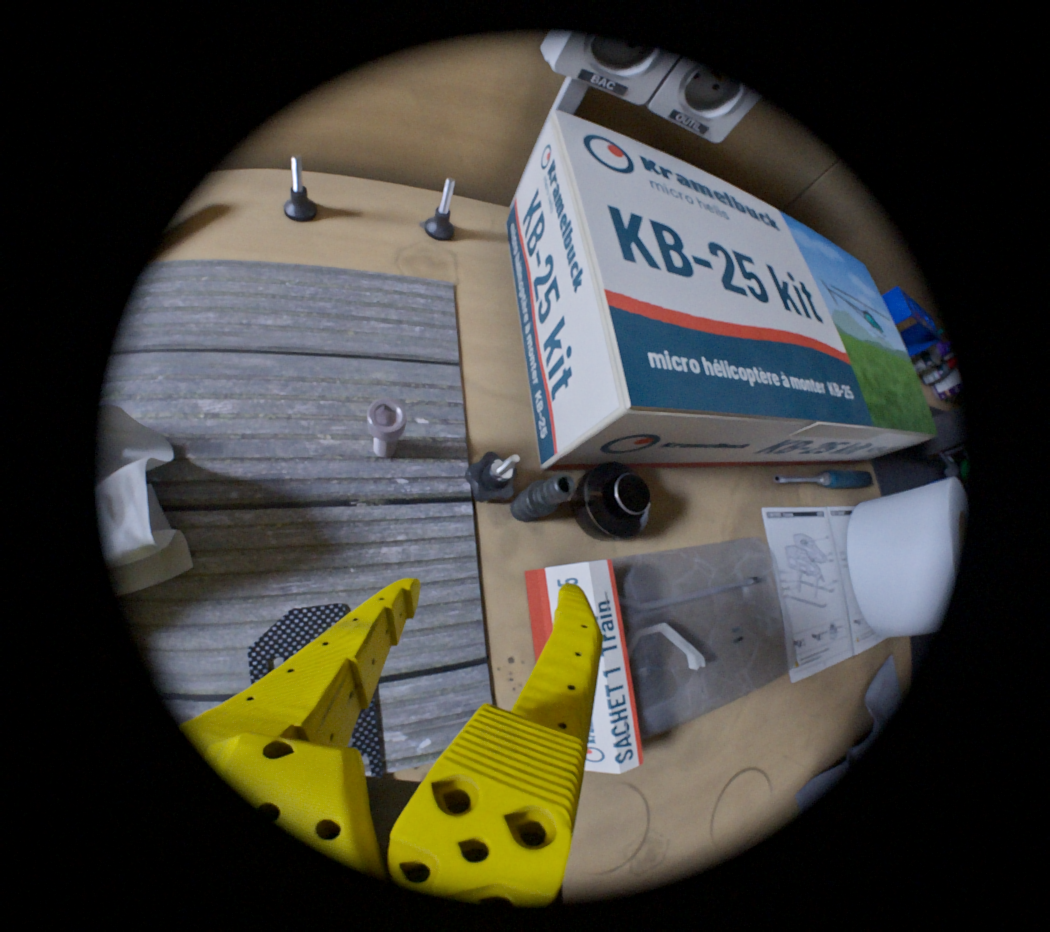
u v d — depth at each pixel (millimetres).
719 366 197
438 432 231
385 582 195
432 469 222
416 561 204
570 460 235
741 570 294
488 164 288
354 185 264
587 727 66
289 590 177
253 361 200
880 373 295
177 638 150
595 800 201
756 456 297
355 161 265
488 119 251
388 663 184
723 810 227
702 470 309
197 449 177
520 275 277
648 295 192
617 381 172
